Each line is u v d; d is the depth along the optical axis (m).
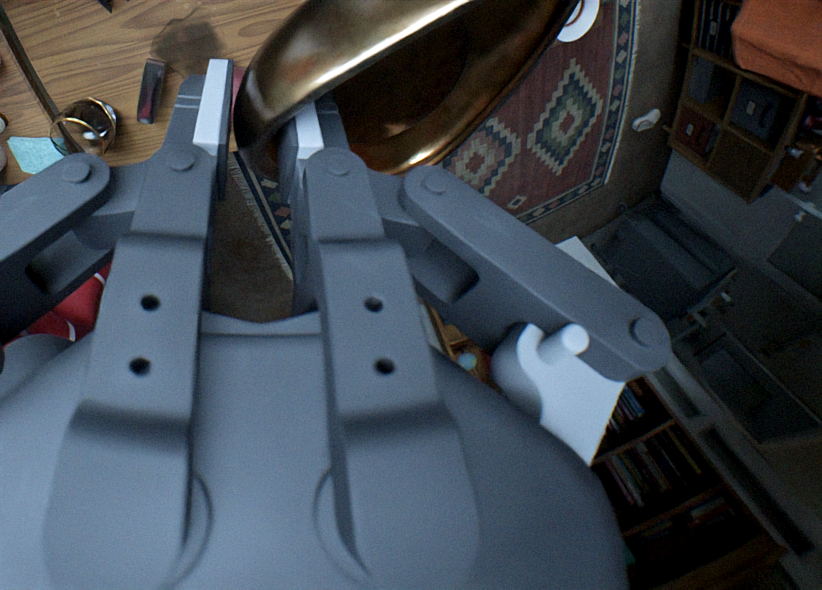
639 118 1.435
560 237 1.712
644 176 1.614
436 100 0.152
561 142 1.447
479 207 0.054
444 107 0.154
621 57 1.324
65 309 0.539
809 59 0.156
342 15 0.075
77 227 0.057
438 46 0.137
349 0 0.077
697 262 0.992
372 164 0.152
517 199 1.546
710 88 1.125
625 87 1.375
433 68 0.142
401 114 0.150
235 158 1.411
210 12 0.451
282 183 0.081
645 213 1.579
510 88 0.127
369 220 0.054
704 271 0.913
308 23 0.080
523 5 0.117
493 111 0.134
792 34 0.184
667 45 1.325
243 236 1.554
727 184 0.920
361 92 0.138
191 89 0.095
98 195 0.056
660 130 1.498
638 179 1.615
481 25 0.133
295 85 0.072
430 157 0.152
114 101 0.486
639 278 1.254
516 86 0.126
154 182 0.060
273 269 1.639
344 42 0.069
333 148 0.071
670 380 0.602
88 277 0.057
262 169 0.096
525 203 1.561
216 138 0.073
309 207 0.057
